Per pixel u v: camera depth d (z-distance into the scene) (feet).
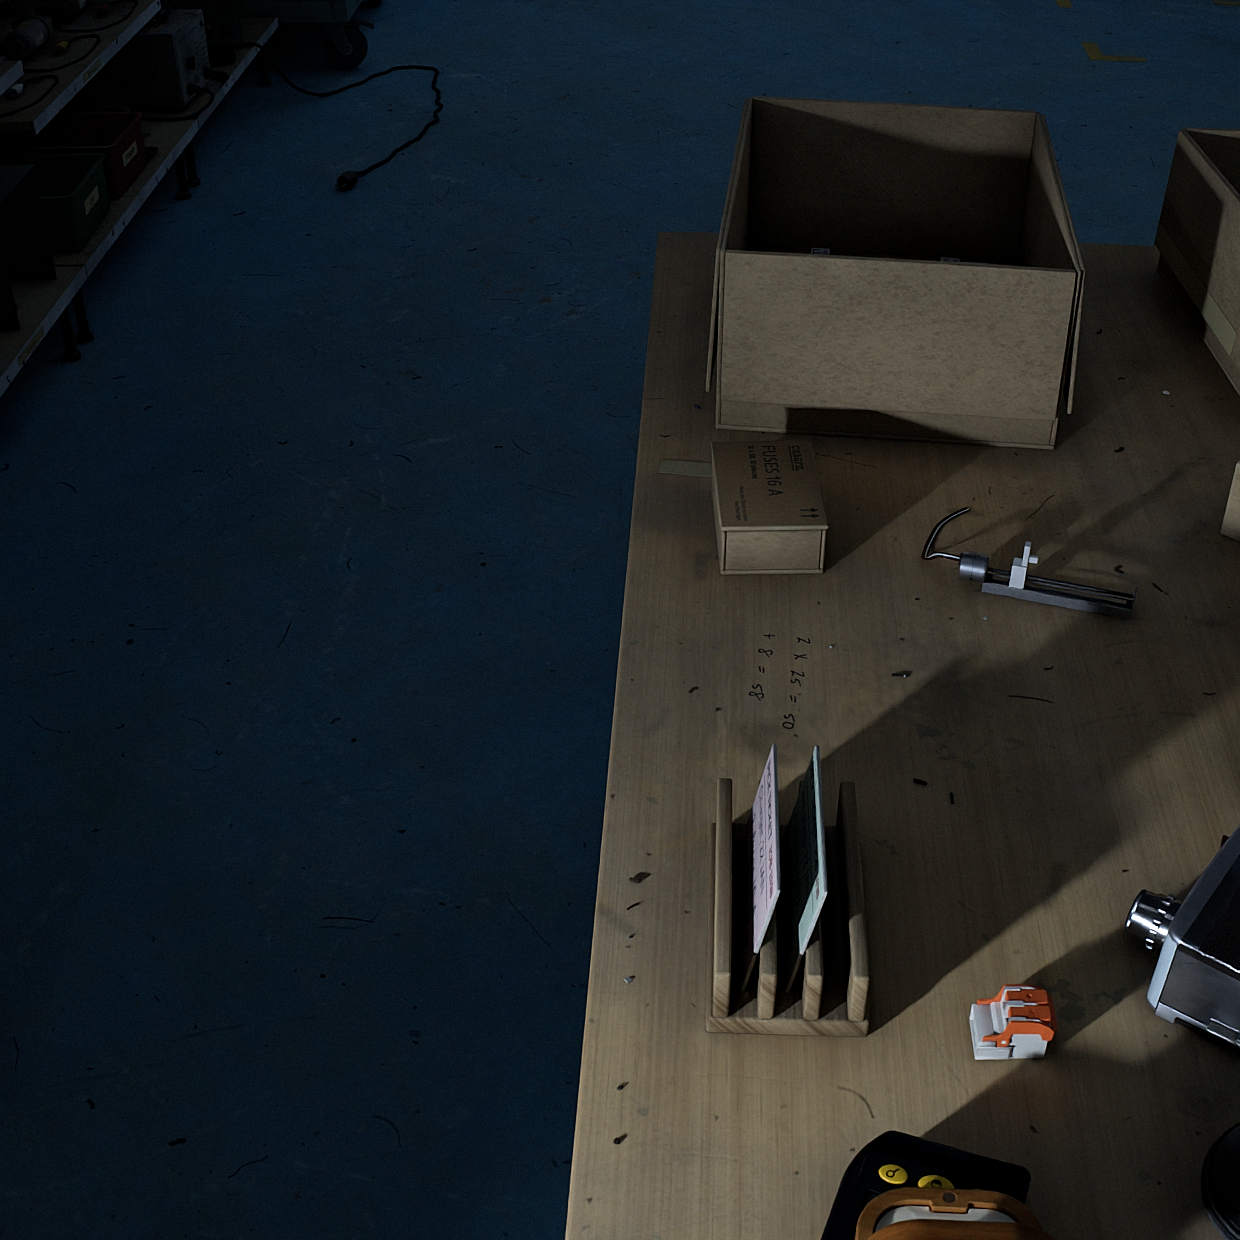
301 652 7.998
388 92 14.550
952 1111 2.544
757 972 2.719
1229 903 2.640
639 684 3.408
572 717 7.596
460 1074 5.967
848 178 4.943
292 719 7.593
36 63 10.650
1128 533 3.847
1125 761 3.202
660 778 3.177
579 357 10.420
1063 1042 2.649
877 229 5.027
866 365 4.055
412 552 8.681
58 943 6.472
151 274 11.513
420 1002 6.243
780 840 2.982
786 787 3.154
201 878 6.770
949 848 3.016
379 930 6.541
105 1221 5.442
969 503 3.953
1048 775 3.173
